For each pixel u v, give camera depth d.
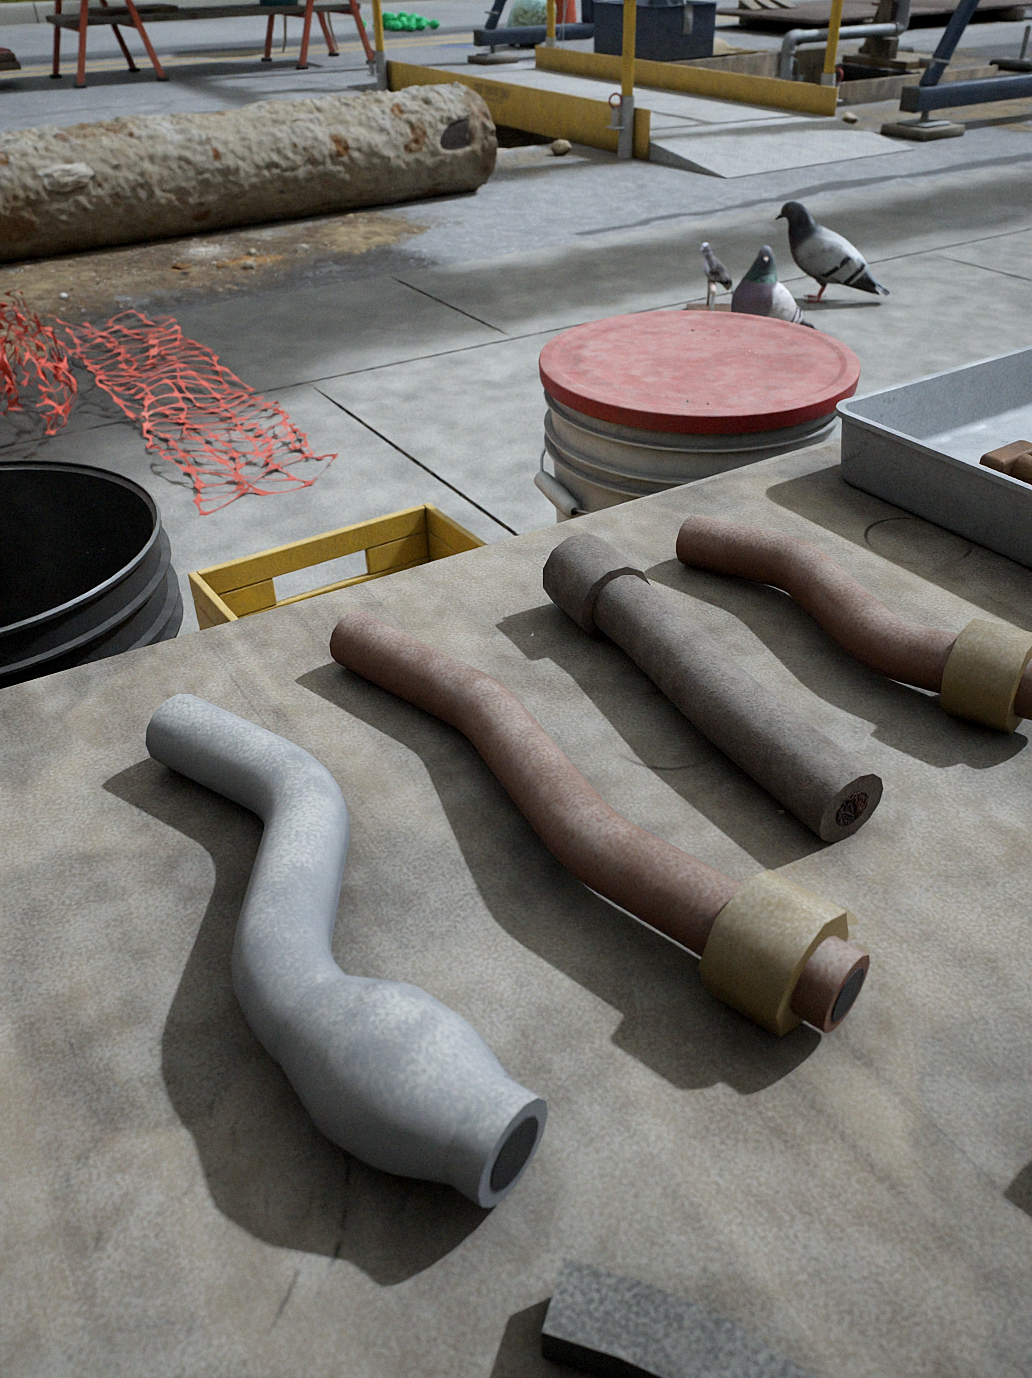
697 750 0.502
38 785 0.489
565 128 4.313
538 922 0.418
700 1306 0.303
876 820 0.462
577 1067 0.366
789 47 5.754
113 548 0.963
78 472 0.935
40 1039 0.378
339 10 6.466
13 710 0.536
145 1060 0.371
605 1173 0.335
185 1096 0.359
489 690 0.492
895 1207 0.325
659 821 0.464
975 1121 0.347
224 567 1.138
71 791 0.486
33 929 0.420
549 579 0.583
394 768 0.495
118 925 0.421
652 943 0.409
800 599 0.576
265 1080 0.364
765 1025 0.366
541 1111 0.321
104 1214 0.327
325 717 0.527
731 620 0.593
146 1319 0.302
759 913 0.361
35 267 2.887
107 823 0.468
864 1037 0.374
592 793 0.427
